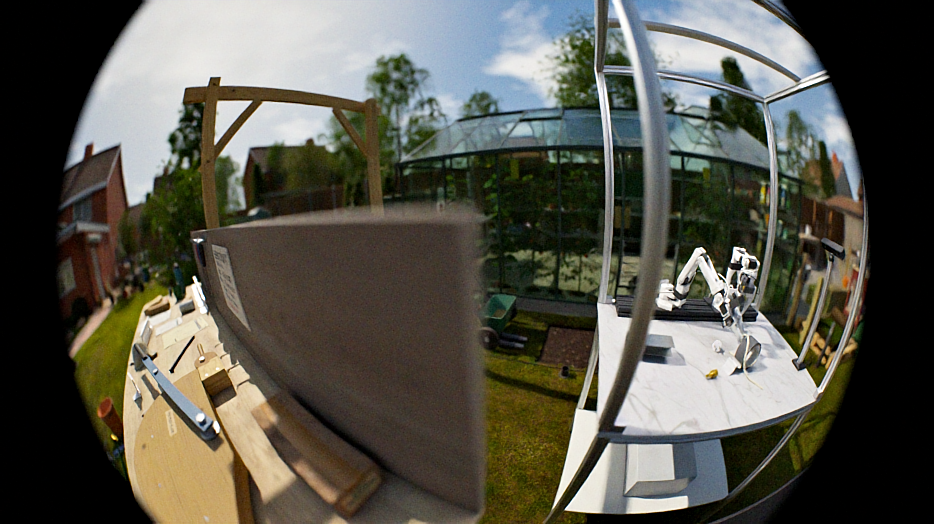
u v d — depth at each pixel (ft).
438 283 0.527
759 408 0.715
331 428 1.278
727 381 1.191
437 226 0.492
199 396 1.077
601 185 15.596
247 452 0.952
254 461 0.907
